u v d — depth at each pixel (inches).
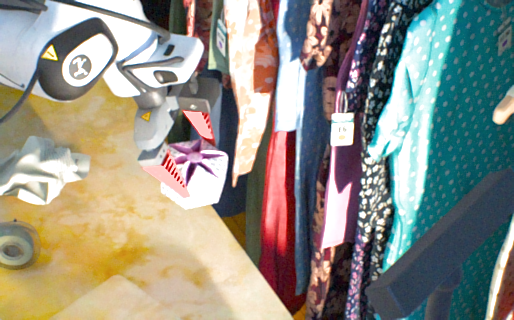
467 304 93.02
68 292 77.45
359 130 82.93
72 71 67.27
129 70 70.23
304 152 89.54
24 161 83.33
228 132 105.33
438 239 41.29
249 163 94.01
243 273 79.08
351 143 77.77
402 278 40.12
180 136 107.13
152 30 64.00
